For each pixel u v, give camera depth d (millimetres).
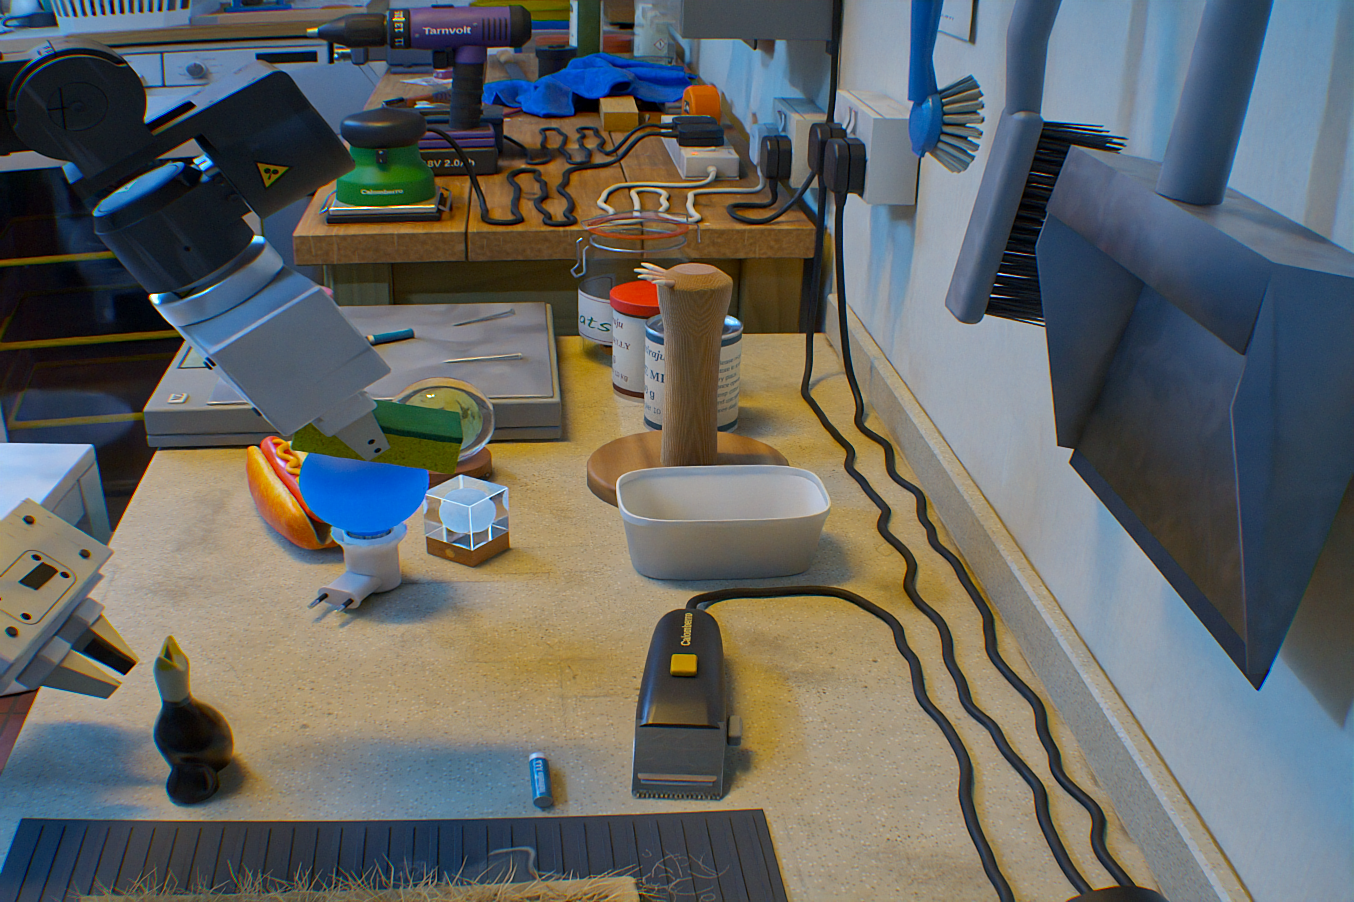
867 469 1219
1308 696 614
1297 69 596
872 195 1221
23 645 696
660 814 780
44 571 751
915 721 874
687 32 1459
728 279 1099
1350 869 570
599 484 1149
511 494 1159
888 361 1338
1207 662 717
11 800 762
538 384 1263
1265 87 626
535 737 850
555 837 757
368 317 1425
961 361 1125
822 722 872
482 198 1574
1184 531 634
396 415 764
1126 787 774
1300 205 607
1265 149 633
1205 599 607
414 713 869
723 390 1254
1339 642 588
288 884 711
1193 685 733
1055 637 887
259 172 656
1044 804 786
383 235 1481
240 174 654
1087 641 879
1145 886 726
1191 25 692
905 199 1225
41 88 590
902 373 1302
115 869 710
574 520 1119
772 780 816
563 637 958
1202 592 611
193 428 1214
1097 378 733
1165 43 726
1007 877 736
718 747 808
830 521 1127
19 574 736
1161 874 723
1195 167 552
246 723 850
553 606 996
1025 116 747
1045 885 729
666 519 1099
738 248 1529
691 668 847
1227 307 505
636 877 728
